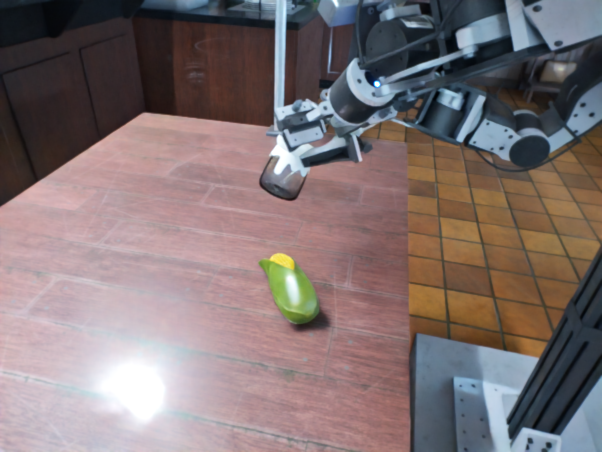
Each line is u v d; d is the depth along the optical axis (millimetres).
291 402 527
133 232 807
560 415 730
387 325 638
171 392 532
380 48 401
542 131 656
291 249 783
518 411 787
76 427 490
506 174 2839
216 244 786
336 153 624
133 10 2134
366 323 640
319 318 644
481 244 2170
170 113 2526
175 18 2219
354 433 497
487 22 326
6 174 1619
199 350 586
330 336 616
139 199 905
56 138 1838
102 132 2132
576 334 624
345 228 846
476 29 325
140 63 2399
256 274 722
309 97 2697
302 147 621
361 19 418
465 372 944
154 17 2241
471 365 960
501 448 794
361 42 436
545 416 726
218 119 2477
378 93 396
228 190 952
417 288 1875
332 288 700
